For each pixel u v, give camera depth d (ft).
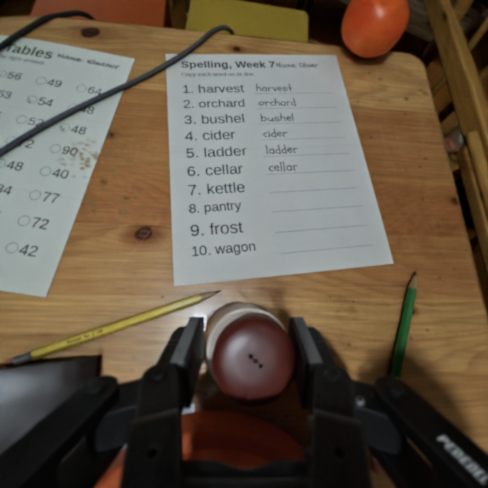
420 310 0.755
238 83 0.931
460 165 0.959
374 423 0.249
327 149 0.884
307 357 0.307
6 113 0.811
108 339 0.659
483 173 0.881
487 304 3.405
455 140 1.628
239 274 0.735
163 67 0.906
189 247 0.744
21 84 0.846
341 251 0.783
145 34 0.959
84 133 0.817
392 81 1.007
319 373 0.276
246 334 0.351
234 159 0.839
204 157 0.831
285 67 0.974
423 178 0.890
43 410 0.546
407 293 0.749
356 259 0.780
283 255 0.762
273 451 0.525
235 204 0.794
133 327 0.672
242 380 0.334
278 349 0.349
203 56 0.952
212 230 0.764
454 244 0.828
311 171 0.853
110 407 0.248
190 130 0.855
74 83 0.866
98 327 0.650
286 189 0.825
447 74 1.080
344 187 0.848
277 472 0.185
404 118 0.959
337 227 0.804
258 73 0.953
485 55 4.830
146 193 0.780
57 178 0.766
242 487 0.173
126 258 0.720
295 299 0.731
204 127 0.864
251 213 0.791
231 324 0.364
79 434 0.215
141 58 0.925
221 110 0.890
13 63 0.867
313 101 0.939
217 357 0.344
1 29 0.908
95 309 0.676
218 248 0.751
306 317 0.720
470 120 0.970
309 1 3.678
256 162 0.843
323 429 0.195
